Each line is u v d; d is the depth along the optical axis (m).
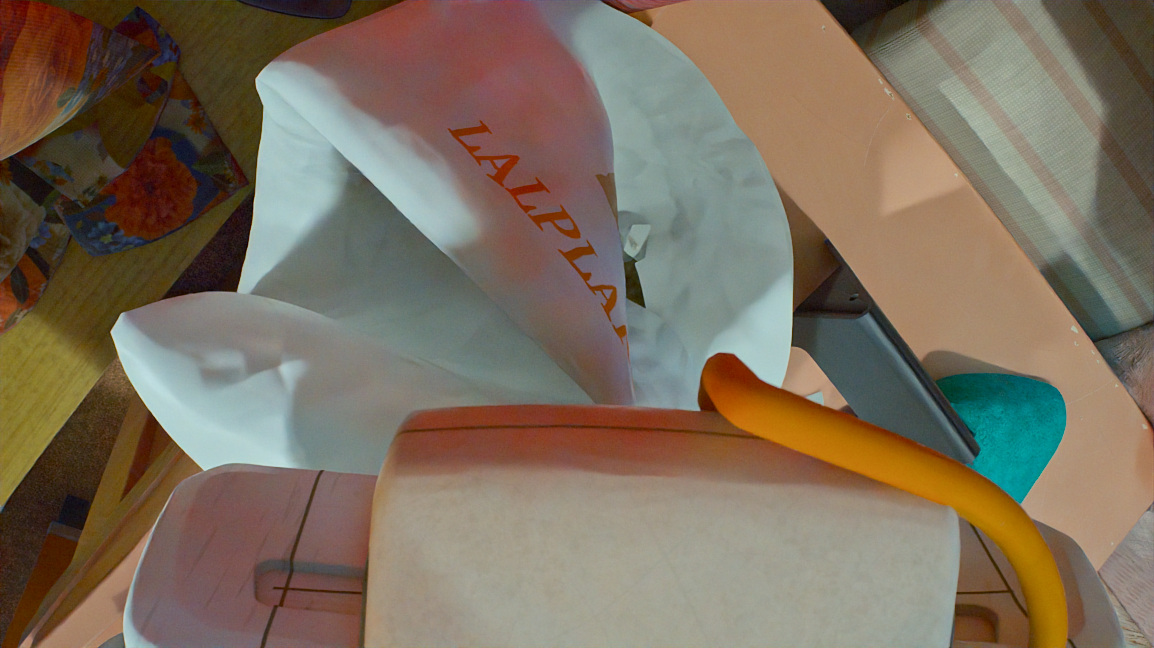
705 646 0.117
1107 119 0.539
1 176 0.726
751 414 0.108
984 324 0.560
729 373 0.112
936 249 0.543
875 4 0.594
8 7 0.380
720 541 0.116
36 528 1.074
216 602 0.203
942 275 0.547
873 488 0.118
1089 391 0.589
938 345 0.556
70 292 0.790
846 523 0.117
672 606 0.117
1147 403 0.589
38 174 0.727
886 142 0.523
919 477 0.115
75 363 0.803
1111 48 0.526
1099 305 0.615
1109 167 0.552
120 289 0.800
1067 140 0.547
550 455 0.119
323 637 0.196
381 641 0.119
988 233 0.549
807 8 0.498
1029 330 0.569
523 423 0.124
